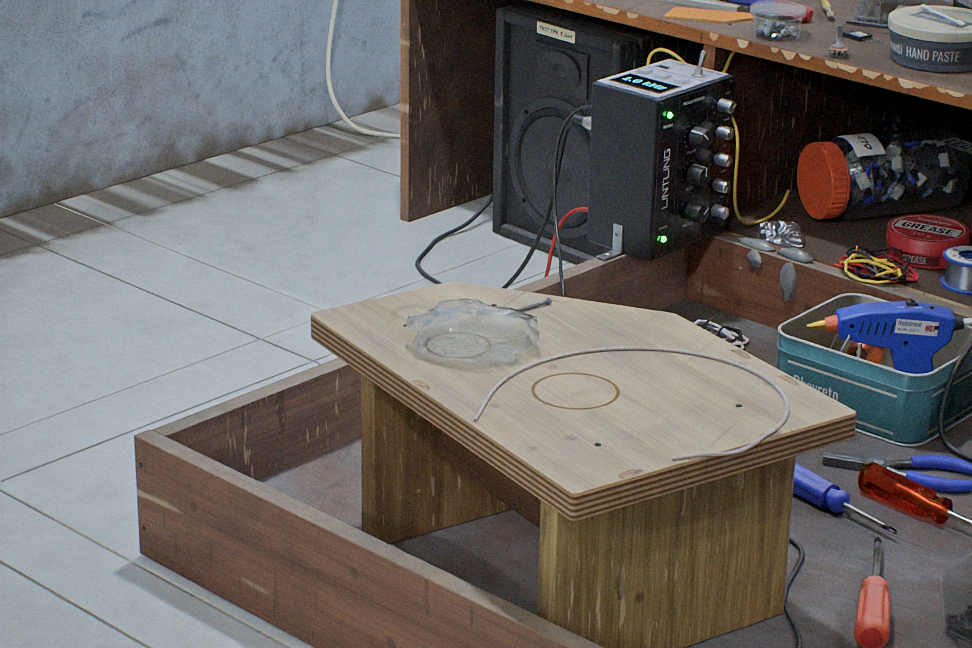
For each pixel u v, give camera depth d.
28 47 2.741
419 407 1.757
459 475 1.944
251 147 3.060
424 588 1.711
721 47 2.366
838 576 1.888
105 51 2.832
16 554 1.978
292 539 1.813
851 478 2.061
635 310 1.910
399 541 1.933
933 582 1.881
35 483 2.107
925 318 2.170
